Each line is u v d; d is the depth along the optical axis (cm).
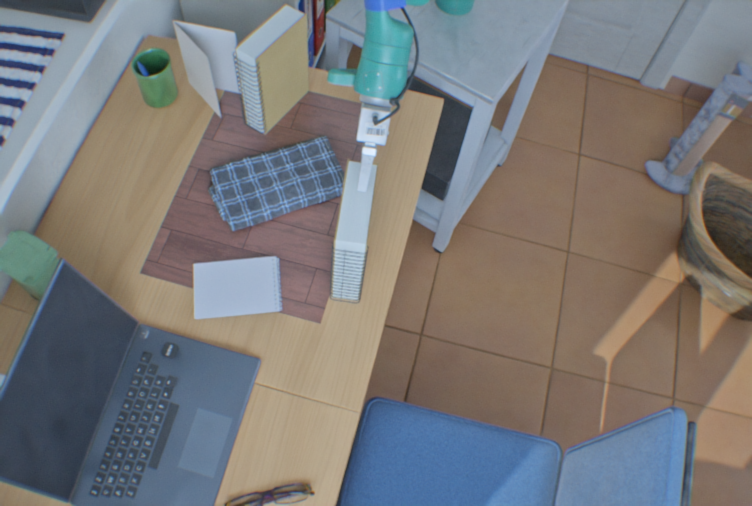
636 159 226.4
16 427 84.0
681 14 209.3
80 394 96.0
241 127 129.7
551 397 186.5
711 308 202.6
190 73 129.2
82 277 94.5
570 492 120.4
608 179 221.5
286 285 115.7
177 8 153.2
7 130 69.0
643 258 208.8
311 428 105.2
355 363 110.5
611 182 221.0
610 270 206.0
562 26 230.9
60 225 117.7
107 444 99.9
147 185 122.6
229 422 103.1
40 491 88.9
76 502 95.5
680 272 207.9
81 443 96.8
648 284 204.8
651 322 199.0
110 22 79.1
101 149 125.5
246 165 121.9
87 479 97.2
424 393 184.7
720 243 212.6
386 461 130.5
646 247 210.7
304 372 109.2
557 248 208.2
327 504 100.1
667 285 205.2
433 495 128.0
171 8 150.0
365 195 99.6
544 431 182.0
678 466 90.5
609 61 239.2
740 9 200.5
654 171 222.1
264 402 106.5
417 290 198.3
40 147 113.1
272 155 123.5
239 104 132.2
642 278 205.6
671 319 199.9
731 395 190.0
